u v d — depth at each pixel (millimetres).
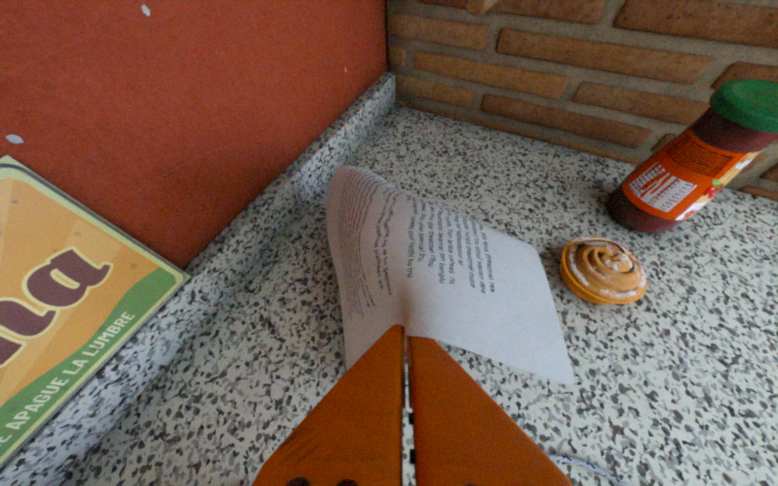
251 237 315
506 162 416
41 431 202
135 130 200
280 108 308
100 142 185
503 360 108
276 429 242
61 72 159
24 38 144
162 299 251
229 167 279
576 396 245
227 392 260
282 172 346
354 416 61
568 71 362
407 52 444
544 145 434
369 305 153
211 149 255
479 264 142
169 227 248
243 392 259
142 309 239
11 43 141
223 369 272
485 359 265
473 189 389
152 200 227
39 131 160
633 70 327
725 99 226
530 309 130
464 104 459
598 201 366
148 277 235
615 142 394
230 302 311
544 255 325
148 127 206
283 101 308
